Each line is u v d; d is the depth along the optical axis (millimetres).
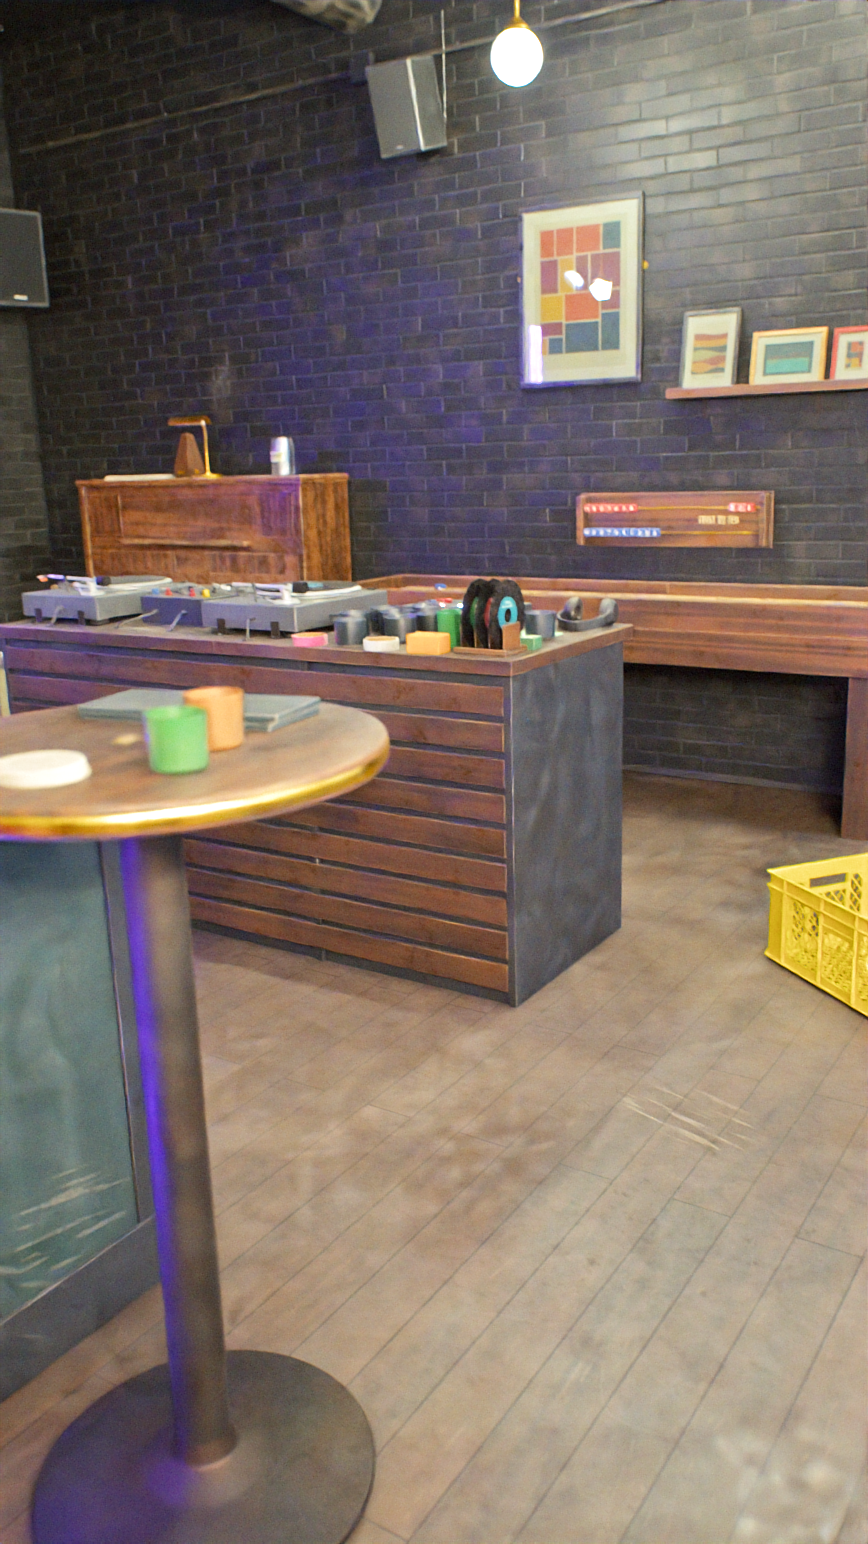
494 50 4182
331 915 3404
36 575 7119
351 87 5469
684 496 5032
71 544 7084
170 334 6341
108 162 6315
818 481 4748
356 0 5188
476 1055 2890
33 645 3857
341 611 3530
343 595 3562
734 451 4900
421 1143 2523
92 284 6557
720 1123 2564
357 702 3209
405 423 5695
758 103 4567
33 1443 1773
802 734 5002
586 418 5207
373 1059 2886
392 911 3282
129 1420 1768
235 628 3557
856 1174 2369
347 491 5956
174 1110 1526
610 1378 1864
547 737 3119
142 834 1185
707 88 4655
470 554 5662
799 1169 2391
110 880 1924
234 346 6134
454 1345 1944
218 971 3418
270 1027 3067
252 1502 1615
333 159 5596
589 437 5220
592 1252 2161
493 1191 2350
